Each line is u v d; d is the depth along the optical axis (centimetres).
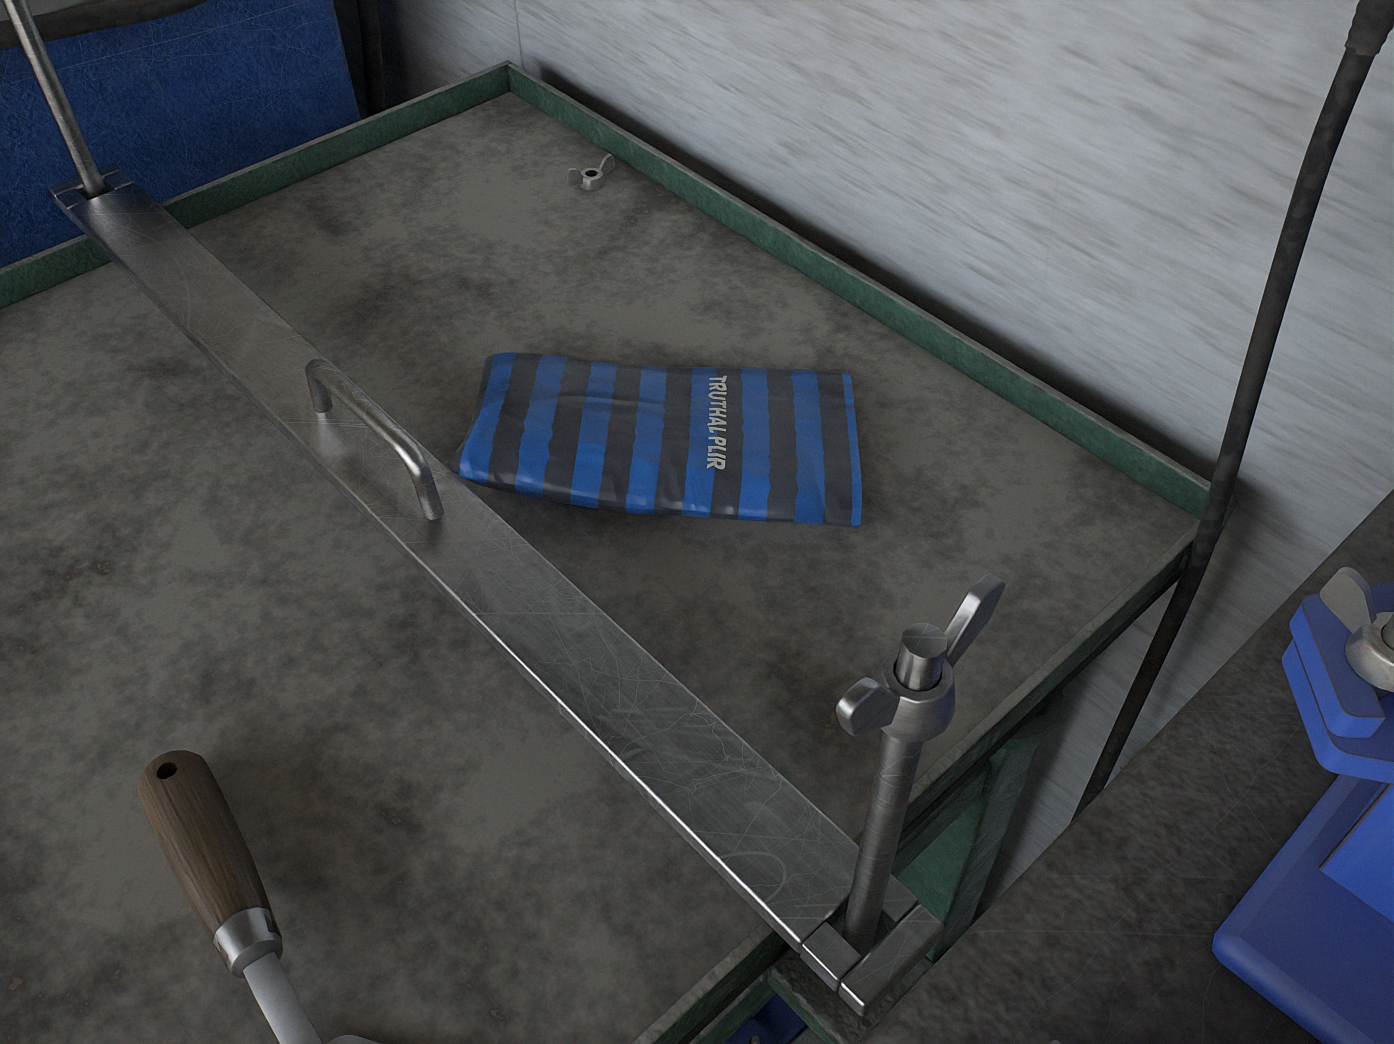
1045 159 60.5
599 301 73.0
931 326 68.4
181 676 54.8
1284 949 31.9
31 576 58.7
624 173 82.4
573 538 60.3
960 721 53.2
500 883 48.1
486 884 48.1
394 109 83.8
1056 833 91.8
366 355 69.7
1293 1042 31.4
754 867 45.0
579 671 50.9
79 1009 44.8
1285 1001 31.3
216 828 47.0
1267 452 59.6
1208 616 68.3
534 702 53.9
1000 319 68.5
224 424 65.8
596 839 49.4
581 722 49.3
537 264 75.5
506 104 88.5
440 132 85.9
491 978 45.6
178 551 59.8
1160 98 54.1
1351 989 31.2
